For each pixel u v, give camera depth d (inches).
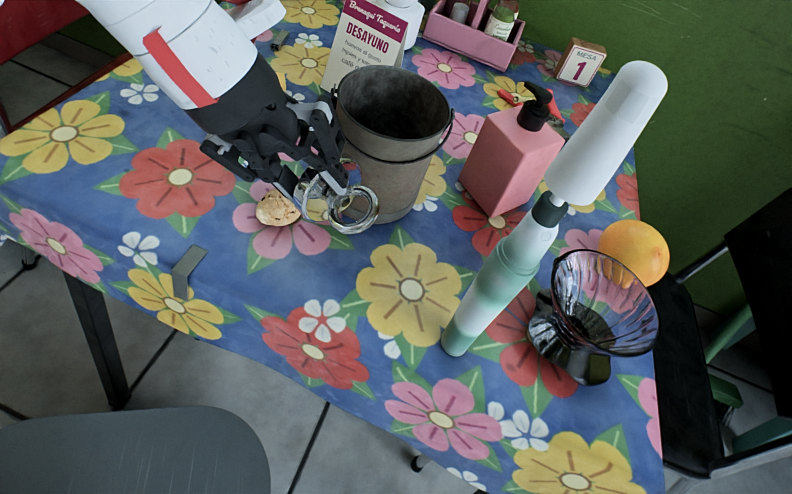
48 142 22.96
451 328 19.26
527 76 38.33
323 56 33.62
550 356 20.10
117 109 25.51
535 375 20.21
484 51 37.40
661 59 44.33
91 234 20.56
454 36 37.59
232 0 16.47
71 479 27.57
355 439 42.68
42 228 21.57
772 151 45.85
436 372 19.31
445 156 28.99
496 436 19.20
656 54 44.22
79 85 41.93
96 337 32.22
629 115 11.61
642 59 44.86
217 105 14.39
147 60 13.50
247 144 16.42
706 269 55.88
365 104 25.40
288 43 33.76
